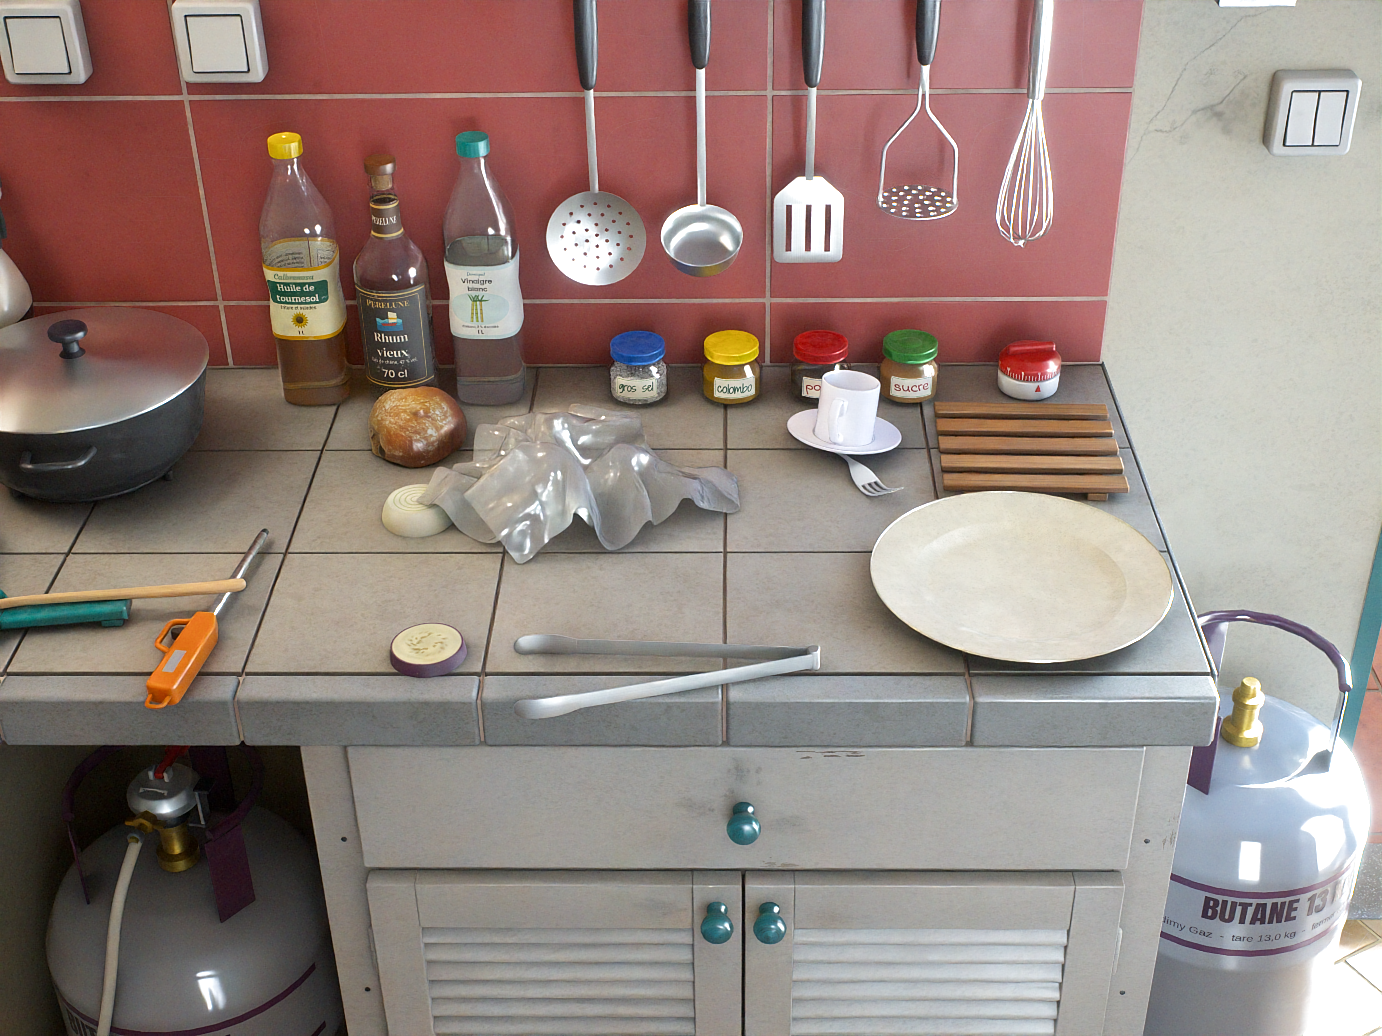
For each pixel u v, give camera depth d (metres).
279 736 1.577
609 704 1.551
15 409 1.732
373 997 1.827
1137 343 2.026
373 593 1.681
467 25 1.837
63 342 1.782
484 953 1.766
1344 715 2.300
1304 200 1.931
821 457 1.871
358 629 1.634
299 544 1.751
